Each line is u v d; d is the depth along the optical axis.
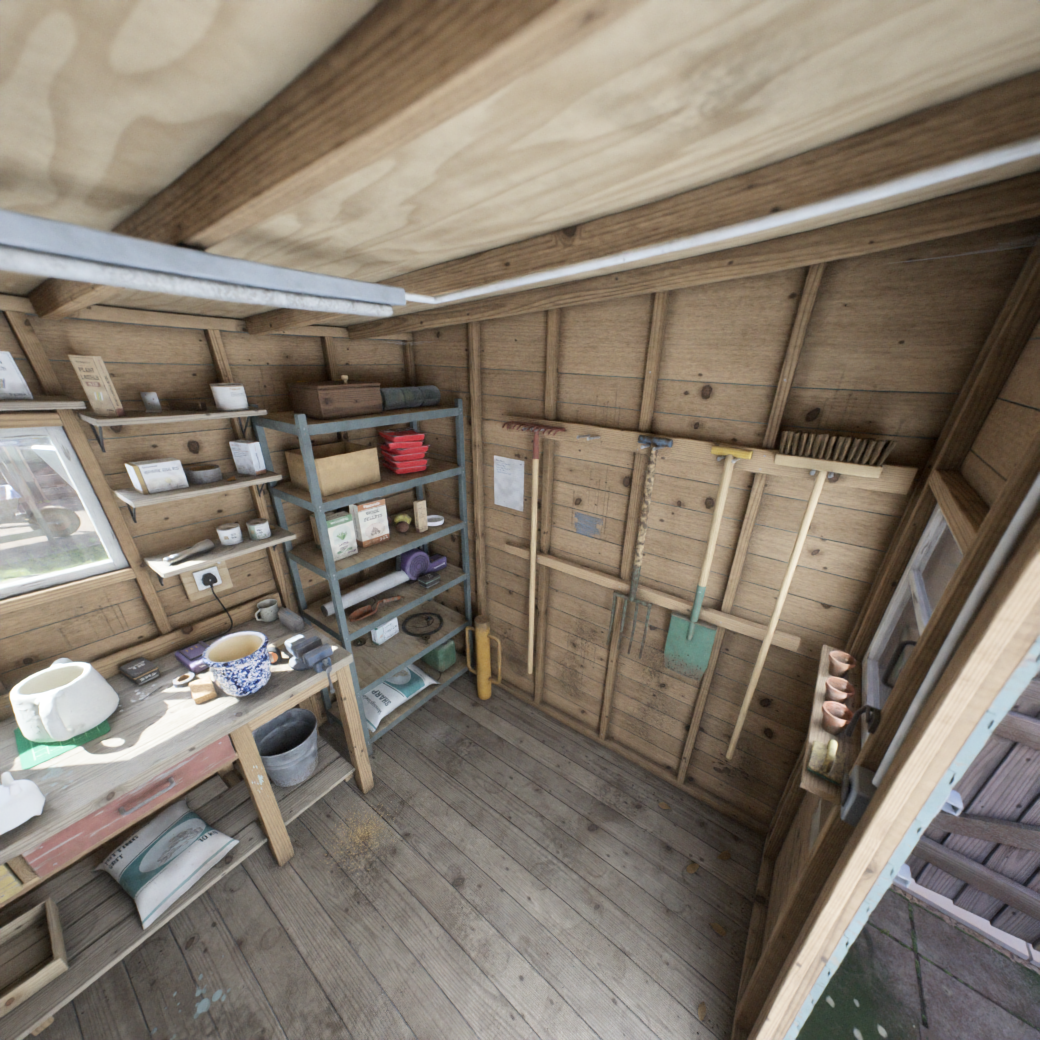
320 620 2.110
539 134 0.521
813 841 1.306
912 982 1.591
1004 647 0.572
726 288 1.408
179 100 0.453
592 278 1.261
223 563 1.843
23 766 1.305
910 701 0.814
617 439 1.743
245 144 0.495
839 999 1.535
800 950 0.929
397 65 0.353
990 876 1.638
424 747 2.406
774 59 0.433
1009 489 0.650
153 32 0.374
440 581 2.500
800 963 0.938
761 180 0.647
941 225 0.851
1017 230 1.053
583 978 1.542
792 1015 1.023
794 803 1.714
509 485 2.257
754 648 1.764
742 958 1.611
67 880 1.661
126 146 0.533
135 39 0.381
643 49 0.405
